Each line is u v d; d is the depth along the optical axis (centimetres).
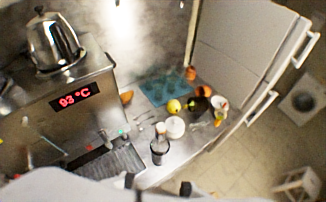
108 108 36.2
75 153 39.3
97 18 44.9
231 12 55.9
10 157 21.7
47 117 24.7
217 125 65.5
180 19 70.0
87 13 41.0
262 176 123.3
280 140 155.5
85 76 25.4
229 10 56.1
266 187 114.4
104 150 54.1
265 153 142.6
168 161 53.5
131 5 49.2
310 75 131.8
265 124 173.5
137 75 82.2
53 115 25.5
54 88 22.3
